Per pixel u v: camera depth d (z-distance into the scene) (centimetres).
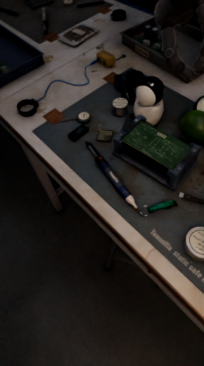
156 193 56.3
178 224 51.9
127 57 85.8
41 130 70.3
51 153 65.7
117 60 85.4
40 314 118.0
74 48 92.0
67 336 112.2
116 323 113.2
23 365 107.9
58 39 95.1
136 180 58.6
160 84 57.4
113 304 117.5
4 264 132.6
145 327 111.3
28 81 83.7
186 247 47.4
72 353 108.6
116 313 115.3
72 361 107.0
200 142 62.8
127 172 60.0
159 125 67.2
